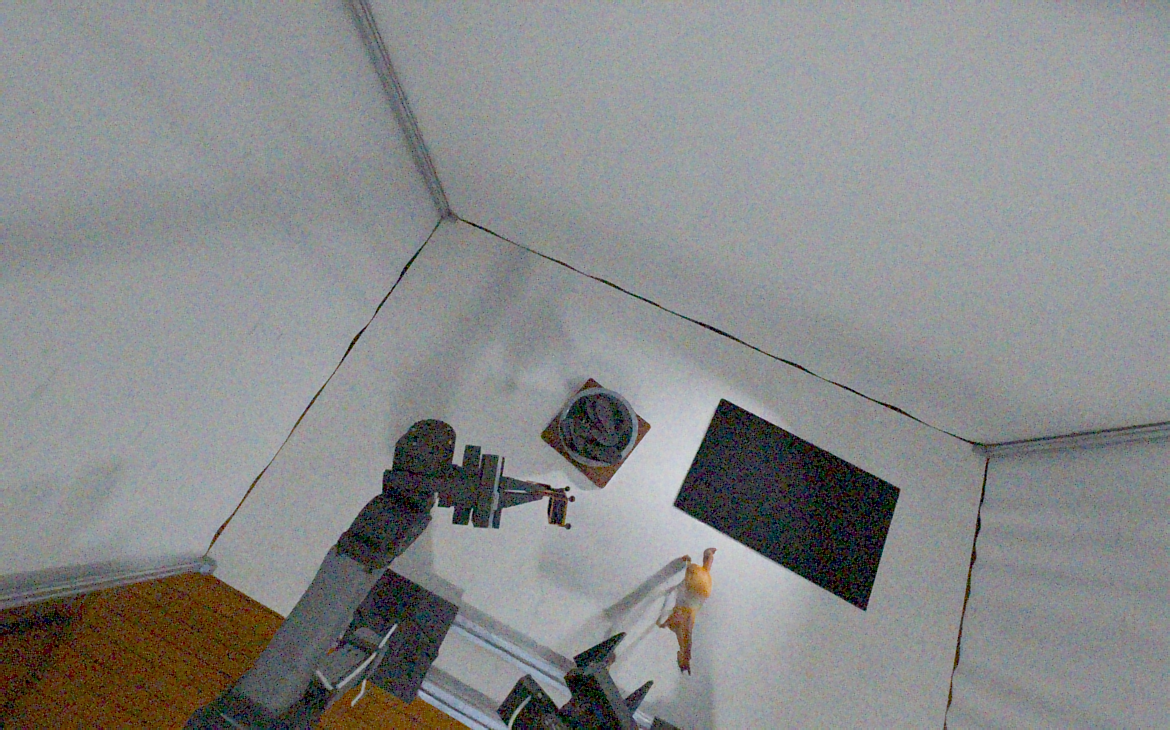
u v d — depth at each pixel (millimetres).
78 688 1446
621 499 940
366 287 996
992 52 401
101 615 1515
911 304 719
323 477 935
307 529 900
